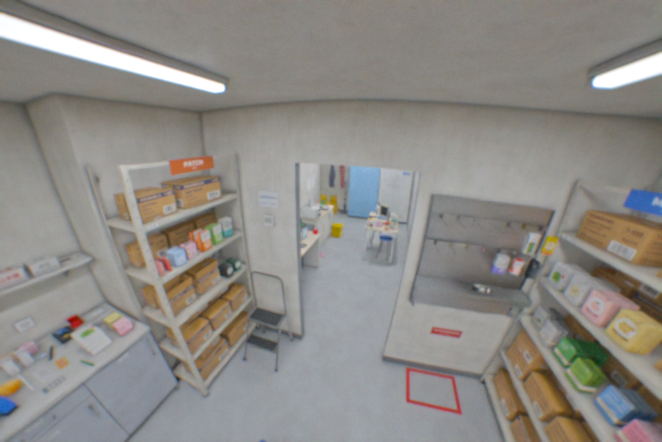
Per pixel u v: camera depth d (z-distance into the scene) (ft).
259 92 4.140
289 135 5.535
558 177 3.958
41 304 4.073
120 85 2.981
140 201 3.754
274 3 1.368
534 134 3.857
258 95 4.406
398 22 1.562
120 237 4.422
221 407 5.507
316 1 1.350
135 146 4.469
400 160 4.948
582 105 3.022
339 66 2.685
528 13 1.236
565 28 1.317
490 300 4.723
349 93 4.215
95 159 3.740
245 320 7.861
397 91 3.782
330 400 5.943
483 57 1.988
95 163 3.751
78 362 3.685
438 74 2.664
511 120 3.916
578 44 1.477
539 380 4.126
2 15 1.051
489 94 3.235
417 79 2.977
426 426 5.176
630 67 1.441
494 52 1.848
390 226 14.044
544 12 1.199
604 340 2.848
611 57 1.569
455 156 4.529
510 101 3.452
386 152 4.982
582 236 3.713
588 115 3.427
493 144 4.187
